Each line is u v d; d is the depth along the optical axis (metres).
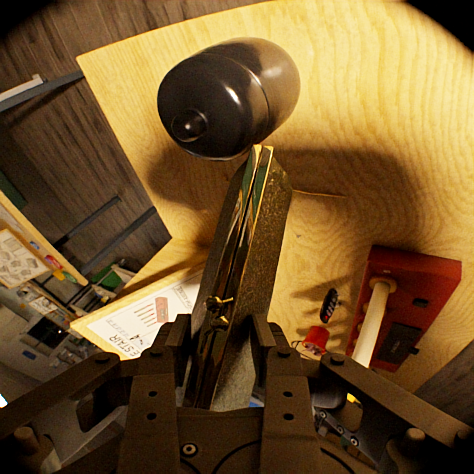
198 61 0.181
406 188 0.288
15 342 6.363
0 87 1.966
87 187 2.548
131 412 0.065
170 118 0.219
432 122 0.227
